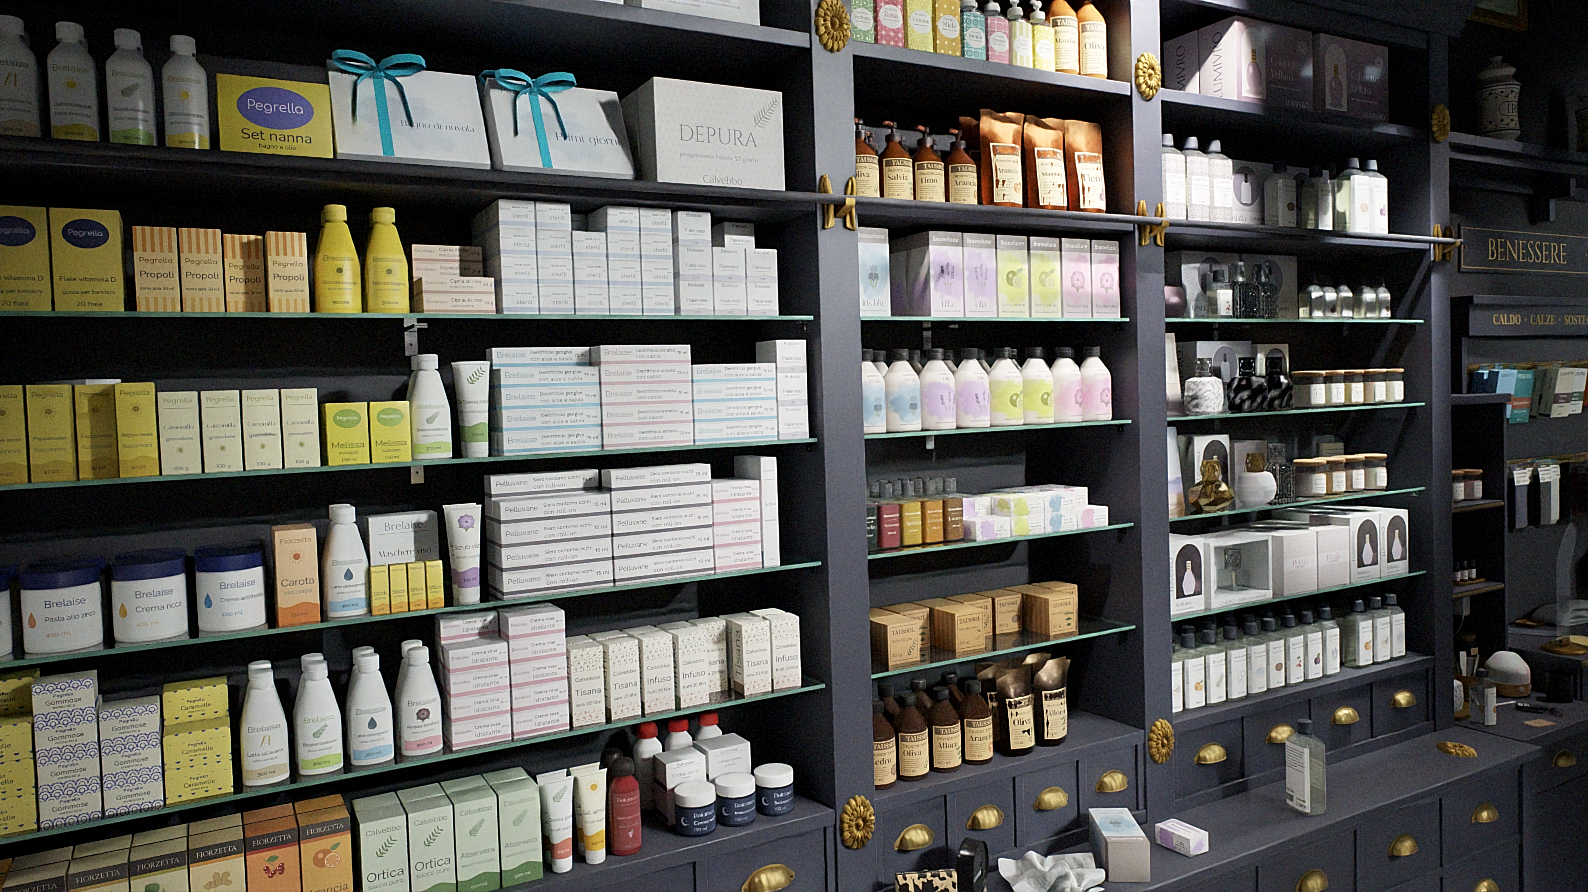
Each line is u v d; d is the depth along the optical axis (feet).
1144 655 8.447
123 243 5.416
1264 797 8.956
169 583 5.330
